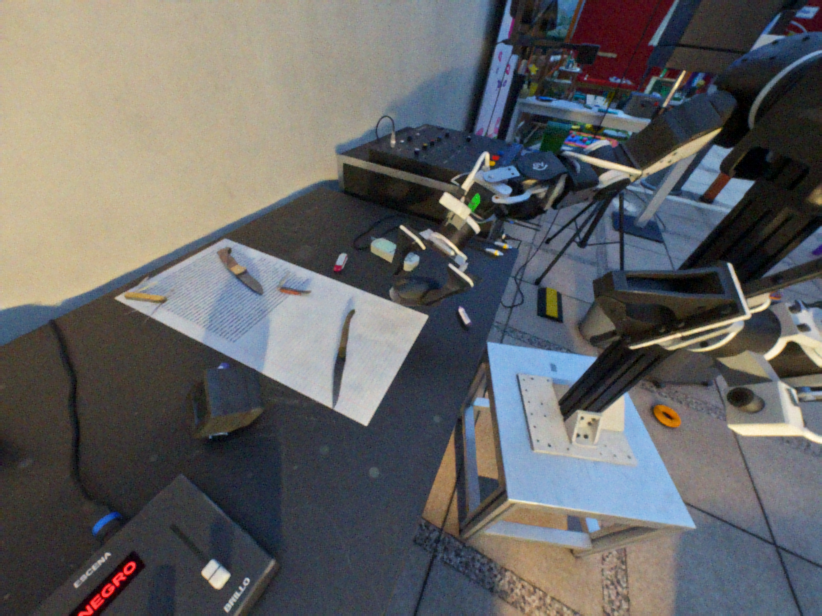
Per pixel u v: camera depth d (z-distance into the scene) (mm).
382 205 1031
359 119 1190
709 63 1262
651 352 558
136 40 531
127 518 334
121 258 632
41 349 477
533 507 661
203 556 287
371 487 378
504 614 846
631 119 2935
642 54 9885
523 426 762
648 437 771
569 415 749
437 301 498
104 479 358
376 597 306
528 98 3304
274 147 876
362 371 501
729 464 1226
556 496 650
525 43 1192
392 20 1148
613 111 3058
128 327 524
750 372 239
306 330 555
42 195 498
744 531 1060
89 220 563
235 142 764
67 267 560
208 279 633
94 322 525
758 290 207
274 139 866
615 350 621
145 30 537
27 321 538
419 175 943
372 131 1303
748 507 1112
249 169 829
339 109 1065
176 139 643
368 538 340
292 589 305
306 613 293
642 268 2301
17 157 460
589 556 923
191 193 712
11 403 412
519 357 927
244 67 716
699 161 3382
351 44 1002
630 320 255
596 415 714
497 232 1263
